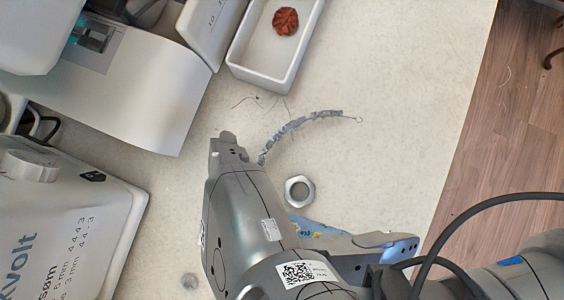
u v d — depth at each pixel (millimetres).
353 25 372
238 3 333
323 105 364
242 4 346
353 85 365
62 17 181
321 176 356
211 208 190
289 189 340
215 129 366
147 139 275
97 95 273
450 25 368
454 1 371
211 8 277
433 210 347
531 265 128
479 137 1167
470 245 1128
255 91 369
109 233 297
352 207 351
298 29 372
